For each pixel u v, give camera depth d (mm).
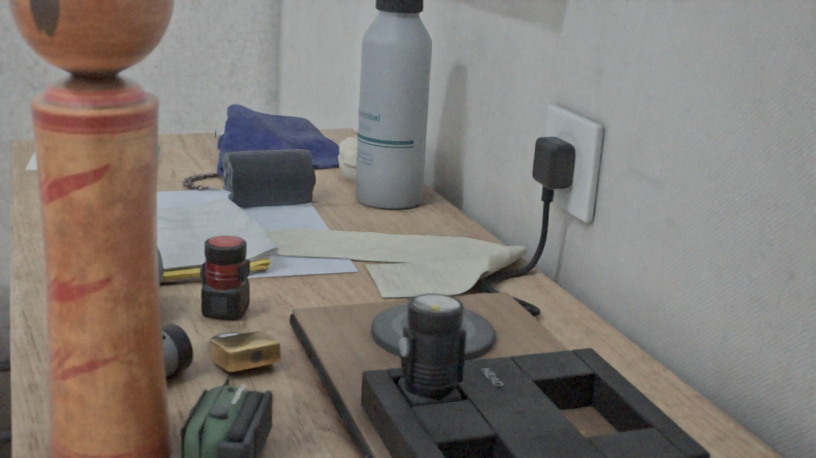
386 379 593
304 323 719
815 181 597
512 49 959
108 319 515
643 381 697
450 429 542
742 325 669
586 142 827
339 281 842
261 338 684
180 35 1742
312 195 1024
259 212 999
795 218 615
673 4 717
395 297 816
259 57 1804
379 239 939
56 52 467
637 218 780
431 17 1140
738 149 662
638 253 782
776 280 635
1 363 885
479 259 854
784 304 629
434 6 1130
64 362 524
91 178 488
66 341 520
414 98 1000
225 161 1011
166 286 810
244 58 1795
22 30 469
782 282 630
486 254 855
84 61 471
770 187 635
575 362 629
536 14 910
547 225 873
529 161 942
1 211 1730
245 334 696
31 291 783
